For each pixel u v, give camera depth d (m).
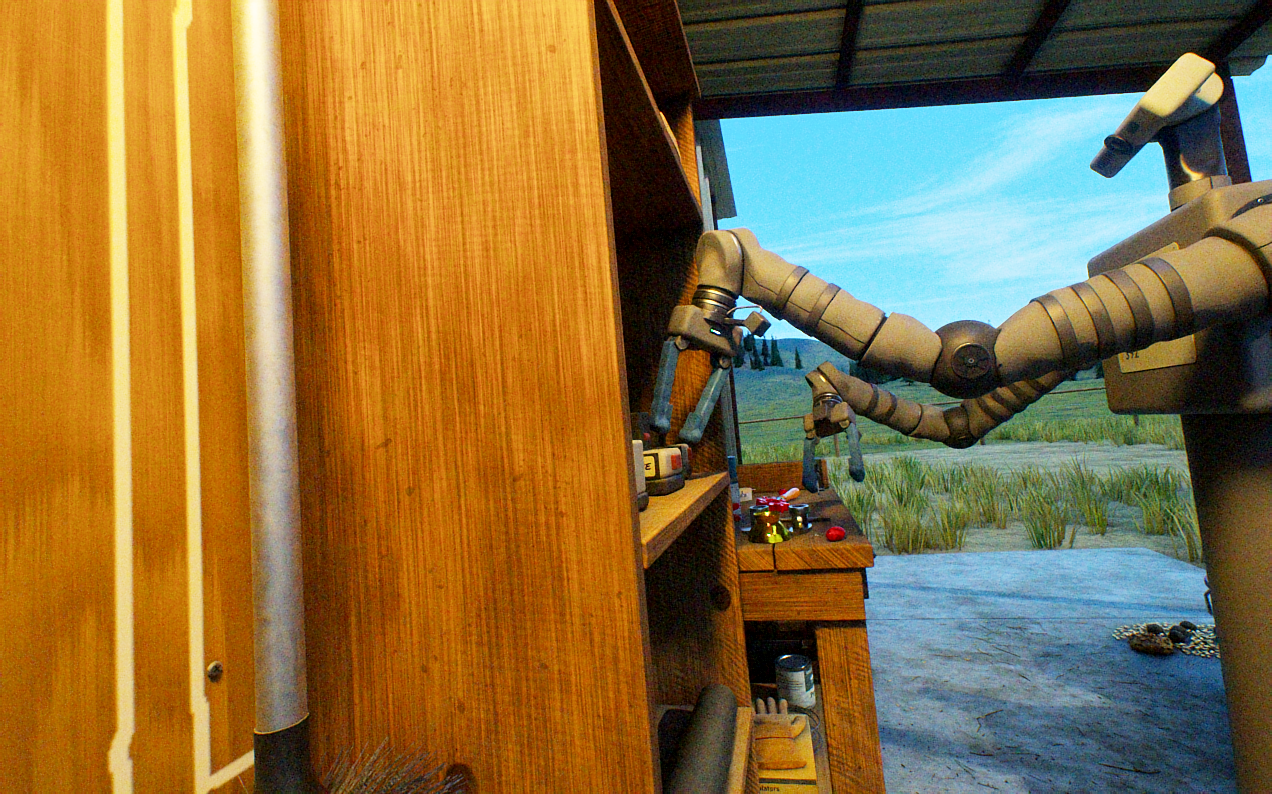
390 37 0.427
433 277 0.406
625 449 0.365
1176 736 1.681
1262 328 0.629
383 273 0.417
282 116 0.329
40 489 0.279
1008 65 2.763
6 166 0.278
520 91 0.397
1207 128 0.765
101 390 0.307
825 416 1.112
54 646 0.277
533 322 0.385
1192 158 0.771
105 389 0.309
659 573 0.929
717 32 2.663
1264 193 0.635
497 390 0.388
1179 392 0.741
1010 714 1.876
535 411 0.381
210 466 0.359
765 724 1.233
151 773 0.311
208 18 0.392
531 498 0.378
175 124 0.362
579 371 0.374
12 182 0.280
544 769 0.365
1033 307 0.630
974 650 2.383
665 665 0.918
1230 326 0.644
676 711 0.888
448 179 0.408
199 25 0.385
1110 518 4.616
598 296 0.374
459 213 0.404
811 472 1.094
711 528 0.912
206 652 0.346
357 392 0.417
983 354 0.635
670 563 0.926
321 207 0.434
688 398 0.933
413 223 0.413
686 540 0.921
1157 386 0.786
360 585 0.407
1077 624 2.557
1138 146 0.827
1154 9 2.348
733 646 0.893
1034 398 1.114
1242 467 0.713
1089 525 4.232
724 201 4.479
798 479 1.729
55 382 0.289
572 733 0.362
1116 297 0.588
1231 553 0.729
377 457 0.409
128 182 0.332
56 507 0.284
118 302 0.320
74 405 0.295
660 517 0.477
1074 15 2.412
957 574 3.468
